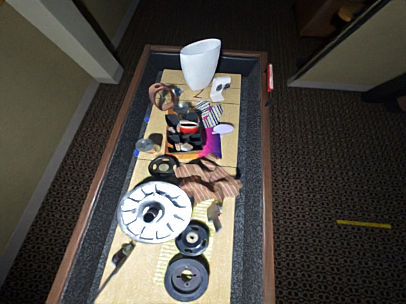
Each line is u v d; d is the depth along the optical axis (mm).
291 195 1127
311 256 989
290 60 1630
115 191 495
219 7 1971
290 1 2025
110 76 1380
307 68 1235
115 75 1443
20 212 973
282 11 1945
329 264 974
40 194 1082
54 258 980
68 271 345
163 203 373
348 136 1304
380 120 1363
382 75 1242
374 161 1224
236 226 497
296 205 1102
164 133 523
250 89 658
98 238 438
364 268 967
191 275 378
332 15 1377
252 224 435
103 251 471
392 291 926
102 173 424
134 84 540
